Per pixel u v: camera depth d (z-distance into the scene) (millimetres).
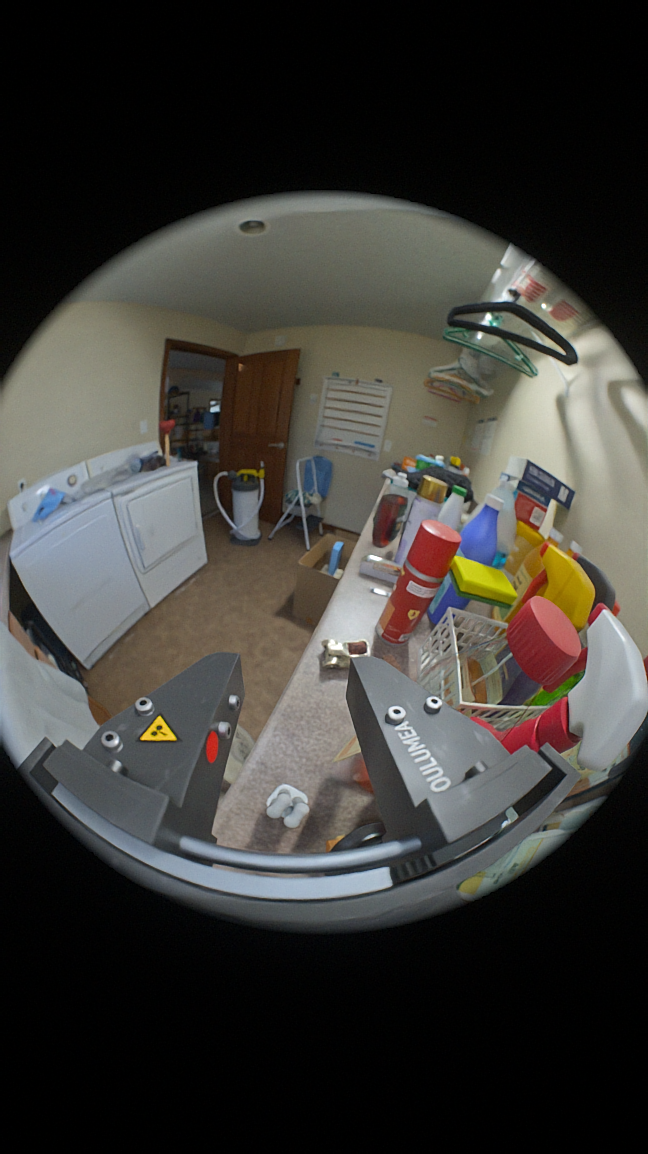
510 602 240
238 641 1283
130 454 1125
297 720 229
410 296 649
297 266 471
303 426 2129
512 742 71
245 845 80
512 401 672
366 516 2440
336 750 201
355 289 711
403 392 1615
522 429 617
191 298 618
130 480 920
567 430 313
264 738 202
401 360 1430
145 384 1004
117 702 695
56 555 505
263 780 157
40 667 190
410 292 602
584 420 215
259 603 1581
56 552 503
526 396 528
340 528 2616
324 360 1651
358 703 75
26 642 188
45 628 561
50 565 473
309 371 1762
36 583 390
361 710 70
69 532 565
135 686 825
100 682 728
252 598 1609
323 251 322
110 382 700
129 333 539
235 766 556
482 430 1135
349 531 2595
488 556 288
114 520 837
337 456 2197
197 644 1191
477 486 1182
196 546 1627
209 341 1273
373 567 489
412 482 678
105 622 870
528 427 564
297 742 205
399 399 1669
